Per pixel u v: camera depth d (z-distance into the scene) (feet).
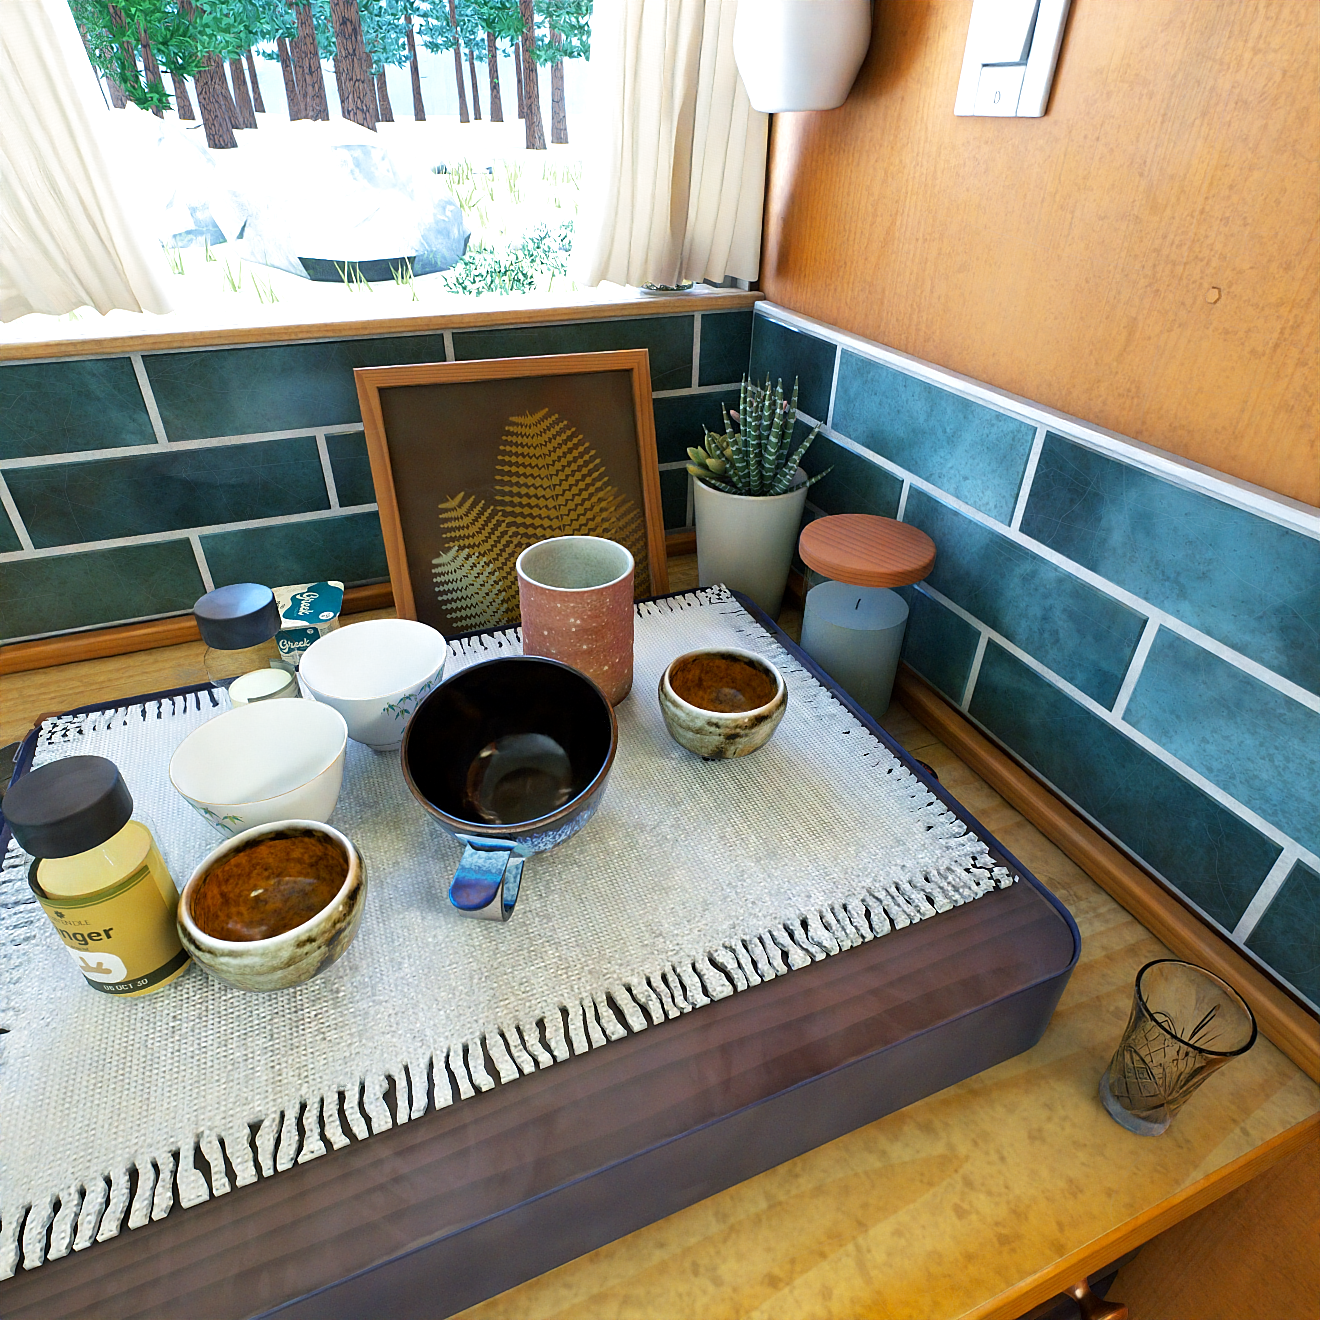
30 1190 0.944
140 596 2.194
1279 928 1.322
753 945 1.233
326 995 1.161
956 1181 1.146
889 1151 1.178
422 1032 1.112
